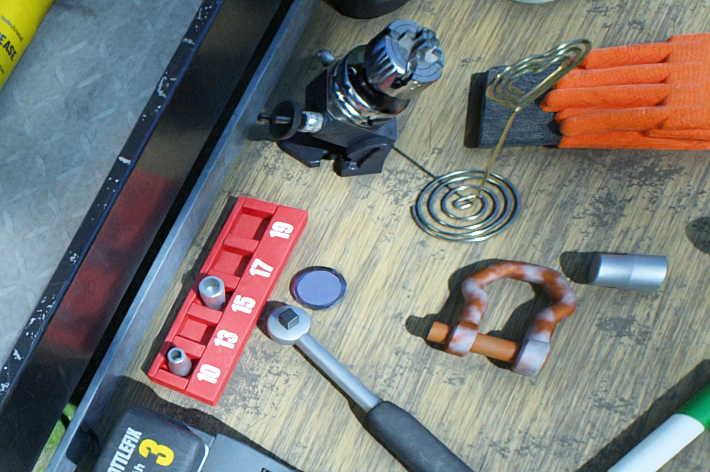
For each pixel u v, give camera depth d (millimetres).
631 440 573
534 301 630
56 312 568
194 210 726
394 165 716
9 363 560
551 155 671
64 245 599
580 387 596
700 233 611
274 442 654
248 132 779
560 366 606
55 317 570
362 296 678
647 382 584
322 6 814
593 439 580
